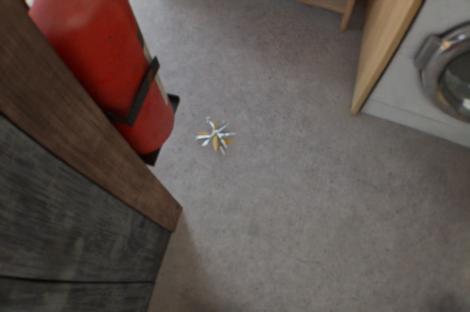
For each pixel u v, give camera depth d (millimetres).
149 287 971
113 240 640
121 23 414
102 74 447
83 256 528
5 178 310
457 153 1163
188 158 1181
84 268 540
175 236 1094
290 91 1258
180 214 1111
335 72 1283
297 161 1169
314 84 1267
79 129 426
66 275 481
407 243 1063
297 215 1108
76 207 476
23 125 315
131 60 474
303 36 1342
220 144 1185
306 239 1081
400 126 1204
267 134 1204
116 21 405
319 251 1067
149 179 742
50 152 398
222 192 1139
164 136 715
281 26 1362
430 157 1161
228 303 1020
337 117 1220
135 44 469
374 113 1184
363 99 1108
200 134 1205
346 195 1125
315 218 1103
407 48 831
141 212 754
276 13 1386
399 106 1087
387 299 1004
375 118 1216
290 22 1368
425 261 1039
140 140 663
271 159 1173
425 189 1122
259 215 1111
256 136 1202
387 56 876
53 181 403
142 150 709
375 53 999
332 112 1227
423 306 987
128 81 497
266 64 1299
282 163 1167
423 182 1131
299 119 1220
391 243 1066
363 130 1201
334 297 1016
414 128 1179
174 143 1201
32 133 334
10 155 311
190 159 1180
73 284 505
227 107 1242
